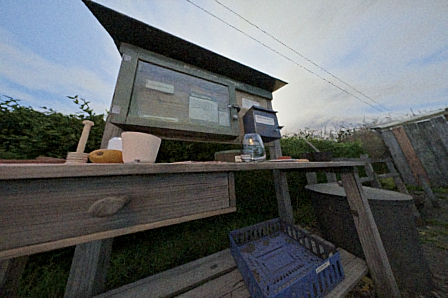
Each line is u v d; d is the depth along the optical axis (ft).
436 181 6.200
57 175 0.388
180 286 1.178
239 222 3.127
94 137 2.146
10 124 1.875
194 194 0.613
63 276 1.681
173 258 2.027
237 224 3.140
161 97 1.966
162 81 2.050
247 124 2.368
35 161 0.565
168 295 1.104
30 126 2.019
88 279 1.164
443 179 6.027
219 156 1.339
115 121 1.358
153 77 2.000
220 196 0.668
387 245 1.545
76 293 1.114
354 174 1.453
